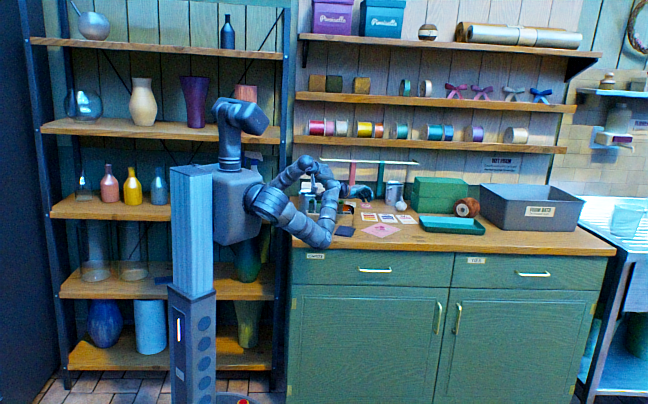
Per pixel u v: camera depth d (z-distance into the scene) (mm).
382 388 2061
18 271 1915
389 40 1955
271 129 2146
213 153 2285
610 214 2414
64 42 1759
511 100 2296
